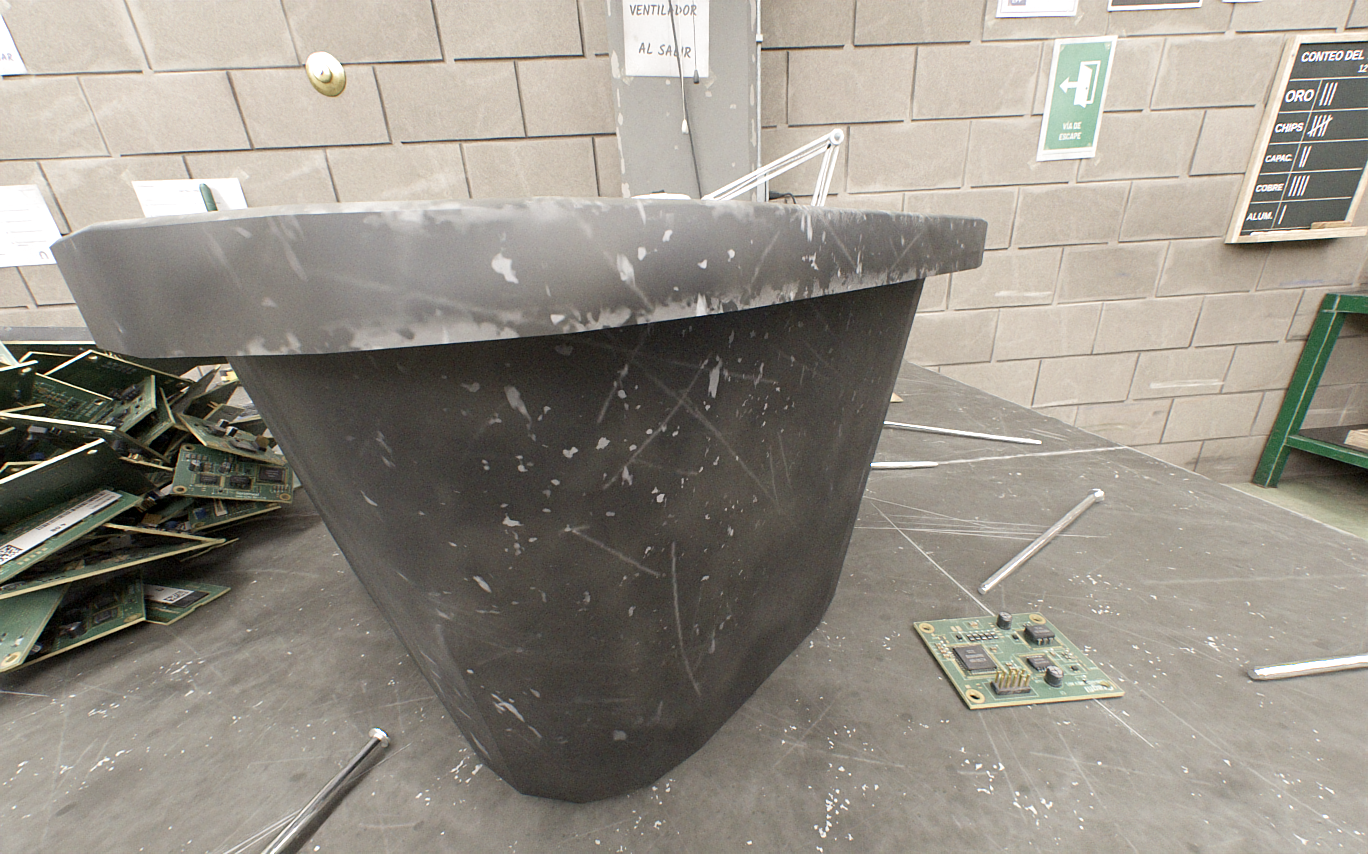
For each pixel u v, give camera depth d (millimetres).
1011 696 185
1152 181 1649
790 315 120
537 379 82
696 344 98
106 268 58
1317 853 136
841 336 144
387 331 57
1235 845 139
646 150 1319
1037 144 1582
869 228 102
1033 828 146
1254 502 312
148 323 59
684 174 1346
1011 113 1542
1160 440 2011
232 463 336
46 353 280
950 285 1721
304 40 1348
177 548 269
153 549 276
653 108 1286
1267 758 161
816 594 208
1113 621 222
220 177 1444
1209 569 253
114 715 203
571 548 102
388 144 1451
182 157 1420
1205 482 340
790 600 188
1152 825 145
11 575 219
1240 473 2095
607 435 93
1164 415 1968
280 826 158
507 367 80
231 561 312
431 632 121
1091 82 1527
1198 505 312
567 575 106
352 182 1474
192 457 322
